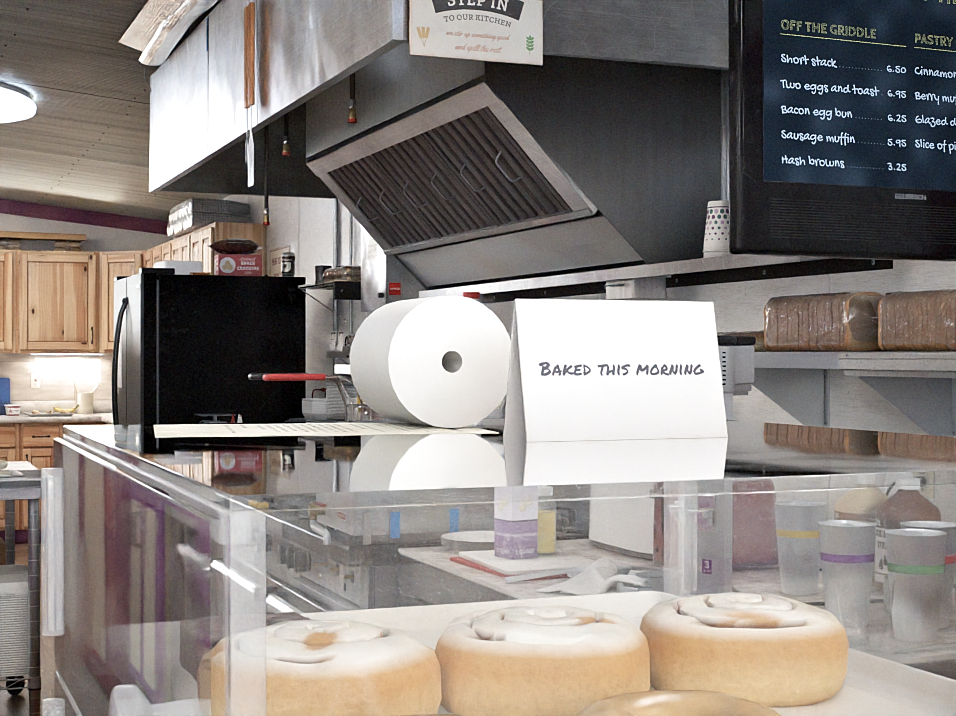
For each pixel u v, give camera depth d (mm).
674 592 2730
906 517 2806
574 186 3775
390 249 5296
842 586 2472
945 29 2666
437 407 820
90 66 6019
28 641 4872
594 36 3274
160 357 6924
